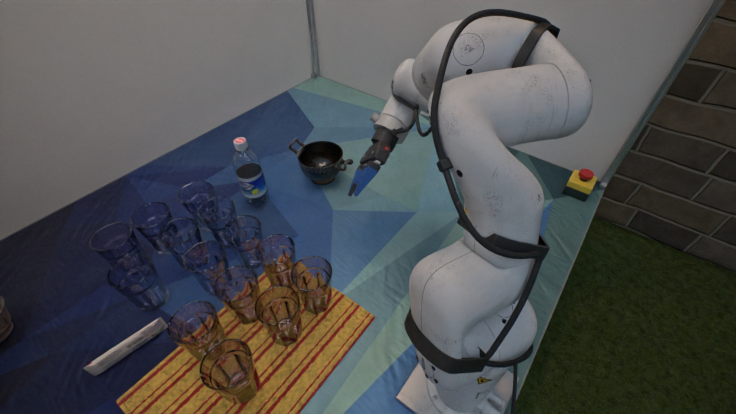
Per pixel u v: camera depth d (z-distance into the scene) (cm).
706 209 169.2
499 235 37.8
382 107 146.8
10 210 95.2
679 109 153.1
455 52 43.1
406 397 68.4
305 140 129.9
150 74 108.6
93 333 78.2
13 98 86.2
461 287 38.1
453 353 40.5
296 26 145.3
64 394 69.5
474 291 38.3
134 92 107.2
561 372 143.7
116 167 112.4
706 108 147.6
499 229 37.5
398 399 68.3
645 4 84.8
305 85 159.6
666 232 186.3
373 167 72.7
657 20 85.2
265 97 148.3
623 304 165.4
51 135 95.3
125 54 101.0
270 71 144.5
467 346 44.0
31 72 86.7
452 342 39.5
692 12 80.8
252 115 141.5
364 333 78.8
